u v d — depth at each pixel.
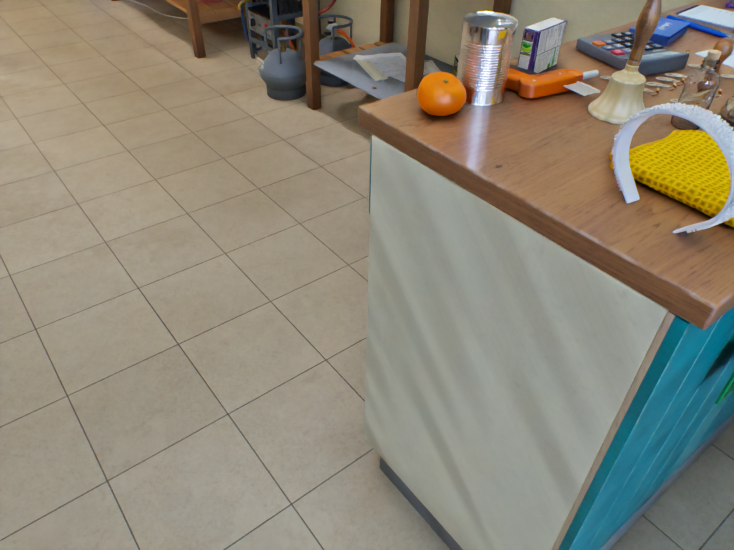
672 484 1.328
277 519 1.245
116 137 2.583
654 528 1.248
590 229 0.608
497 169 0.702
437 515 1.164
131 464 1.340
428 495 1.162
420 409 1.046
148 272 1.870
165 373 1.549
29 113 2.749
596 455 0.720
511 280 0.719
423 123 0.796
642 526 1.250
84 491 1.287
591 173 0.698
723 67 0.980
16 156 2.432
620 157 0.644
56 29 3.689
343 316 1.730
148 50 3.440
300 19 3.554
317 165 2.428
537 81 0.851
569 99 0.868
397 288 0.946
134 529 1.223
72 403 1.469
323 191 2.270
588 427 0.711
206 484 1.304
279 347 1.628
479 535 1.052
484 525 1.022
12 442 1.380
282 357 1.600
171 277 1.853
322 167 2.416
